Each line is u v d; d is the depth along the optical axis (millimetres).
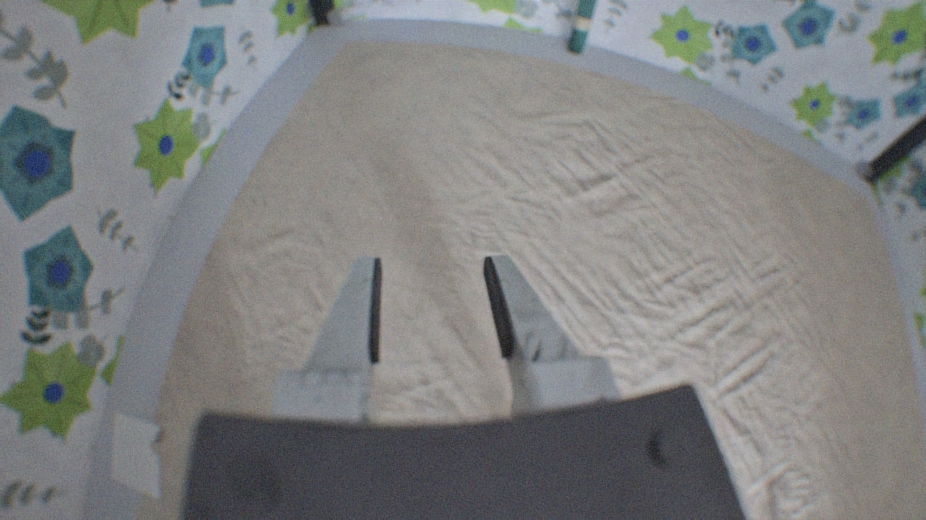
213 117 464
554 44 610
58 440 213
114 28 216
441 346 368
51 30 146
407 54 580
